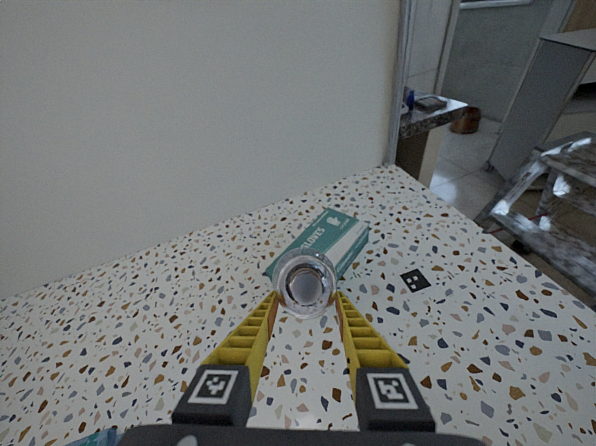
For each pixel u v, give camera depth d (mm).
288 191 732
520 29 1834
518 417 298
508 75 2035
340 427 326
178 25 409
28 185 492
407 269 486
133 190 573
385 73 586
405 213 603
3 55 362
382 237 560
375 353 107
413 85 1354
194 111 505
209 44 440
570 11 1395
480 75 2266
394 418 75
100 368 453
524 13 1772
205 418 79
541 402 303
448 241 517
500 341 363
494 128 2182
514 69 1975
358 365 98
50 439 377
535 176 742
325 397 354
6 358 507
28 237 563
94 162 506
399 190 674
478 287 431
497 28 1983
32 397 434
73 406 409
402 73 583
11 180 475
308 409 347
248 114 545
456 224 547
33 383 454
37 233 564
